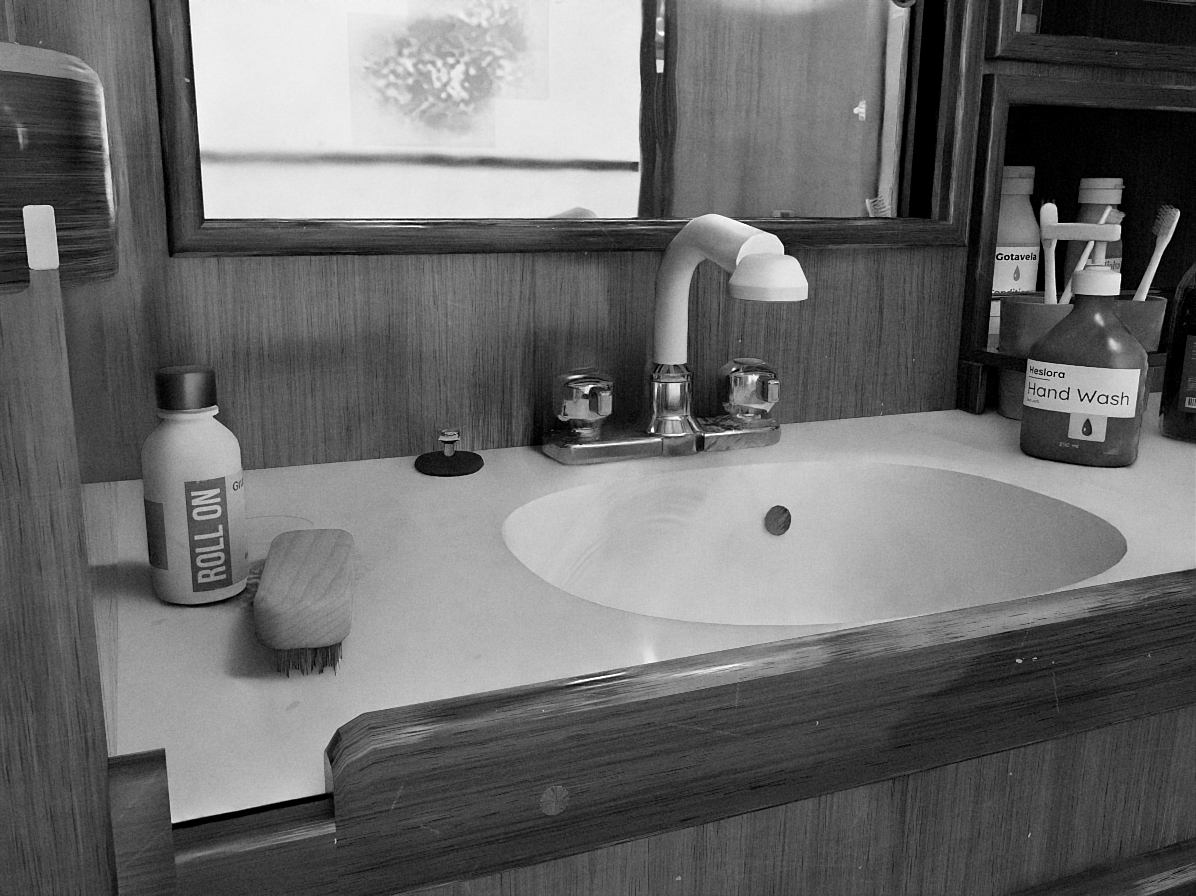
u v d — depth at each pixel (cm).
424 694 41.2
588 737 35.8
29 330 28.1
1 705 29.8
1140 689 46.1
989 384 97.1
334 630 41.7
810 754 39.7
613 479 73.4
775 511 78.5
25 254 27.7
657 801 37.4
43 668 30.0
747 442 80.4
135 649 44.9
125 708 39.9
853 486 79.2
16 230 27.4
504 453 78.6
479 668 43.5
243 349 71.5
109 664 36.7
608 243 78.5
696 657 38.0
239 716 39.4
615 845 38.9
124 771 30.5
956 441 83.9
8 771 30.2
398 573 54.1
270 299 71.5
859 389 91.7
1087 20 118.6
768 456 79.0
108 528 46.4
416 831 34.0
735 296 65.2
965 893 46.6
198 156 67.0
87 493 32.5
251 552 56.9
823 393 90.3
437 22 73.4
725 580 78.2
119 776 30.4
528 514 67.8
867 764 40.9
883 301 90.7
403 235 72.6
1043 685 43.7
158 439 47.9
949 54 88.7
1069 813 48.1
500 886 37.3
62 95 28.4
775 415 88.9
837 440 83.8
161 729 38.4
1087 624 44.0
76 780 31.0
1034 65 91.6
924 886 45.5
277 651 42.5
